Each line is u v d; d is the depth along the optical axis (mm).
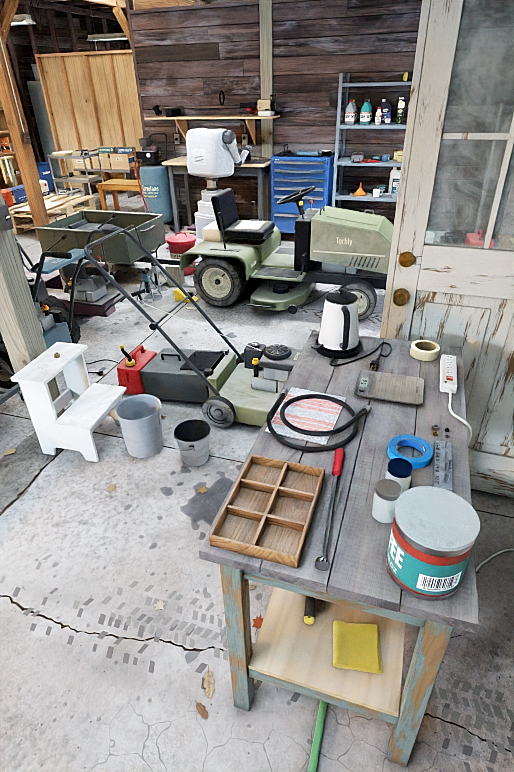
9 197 6755
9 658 1704
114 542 2124
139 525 2202
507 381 1999
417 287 1924
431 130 1637
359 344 1893
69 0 9314
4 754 1459
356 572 1043
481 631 1744
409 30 4910
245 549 1077
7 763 1439
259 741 1471
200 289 4258
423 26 1504
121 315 4212
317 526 1153
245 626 1303
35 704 1575
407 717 1264
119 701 1576
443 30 1492
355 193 5538
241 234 4155
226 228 4217
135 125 8394
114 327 4007
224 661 1676
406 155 1701
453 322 1952
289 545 1100
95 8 10211
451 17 1470
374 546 1099
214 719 1525
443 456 1341
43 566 2027
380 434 1443
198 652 1705
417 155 1689
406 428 1465
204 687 1606
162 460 2578
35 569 2015
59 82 8422
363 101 5354
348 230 3802
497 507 2241
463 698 1558
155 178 6119
